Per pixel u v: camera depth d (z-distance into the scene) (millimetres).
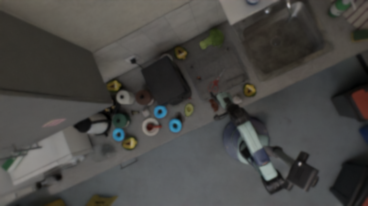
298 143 2461
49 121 1040
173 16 1331
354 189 1967
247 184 2518
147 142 1771
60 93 874
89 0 935
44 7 870
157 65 1439
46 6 869
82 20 1033
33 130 1062
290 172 1009
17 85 702
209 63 1630
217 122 2600
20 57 765
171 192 2640
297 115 2476
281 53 1818
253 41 1855
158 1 1147
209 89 1719
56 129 1220
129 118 1776
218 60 1719
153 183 2677
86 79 1101
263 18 1684
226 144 2527
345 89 2417
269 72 1824
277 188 1159
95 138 1836
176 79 1416
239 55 1698
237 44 1704
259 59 1841
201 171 2600
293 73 1634
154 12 1223
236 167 2545
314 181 969
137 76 1810
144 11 1175
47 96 803
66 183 1855
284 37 1821
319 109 2446
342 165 2358
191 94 1738
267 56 1833
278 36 1826
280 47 1821
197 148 2620
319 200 2401
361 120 1977
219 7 1477
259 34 1851
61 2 881
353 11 1594
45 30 966
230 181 2547
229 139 2525
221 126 2591
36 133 1129
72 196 2821
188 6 1299
